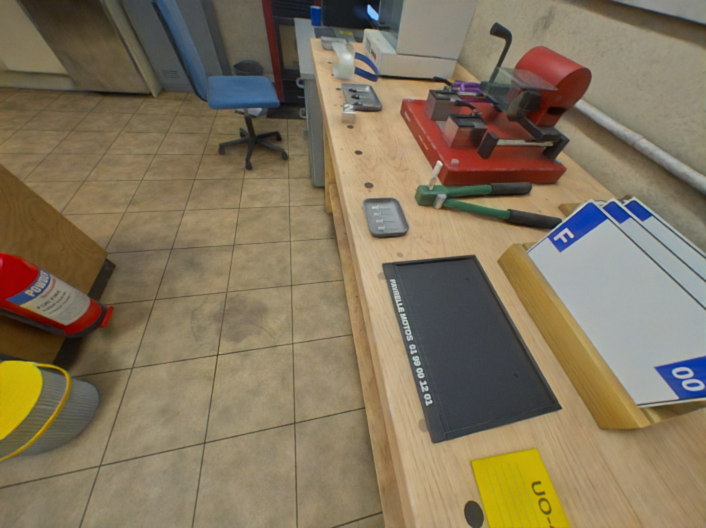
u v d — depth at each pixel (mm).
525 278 349
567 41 645
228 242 1461
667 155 475
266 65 2785
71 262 1041
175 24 1237
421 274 364
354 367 1131
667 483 249
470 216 463
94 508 784
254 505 831
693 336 217
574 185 578
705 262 252
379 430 793
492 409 268
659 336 236
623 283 261
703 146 441
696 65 440
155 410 950
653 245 263
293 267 1413
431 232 425
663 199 497
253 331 1171
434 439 241
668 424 283
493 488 228
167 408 958
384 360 287
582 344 281
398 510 688
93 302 948
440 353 297
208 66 2363
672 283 228
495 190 491
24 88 2180
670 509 237
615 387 256
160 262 1328
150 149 1889
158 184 1676
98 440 879
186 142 1998
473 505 221
